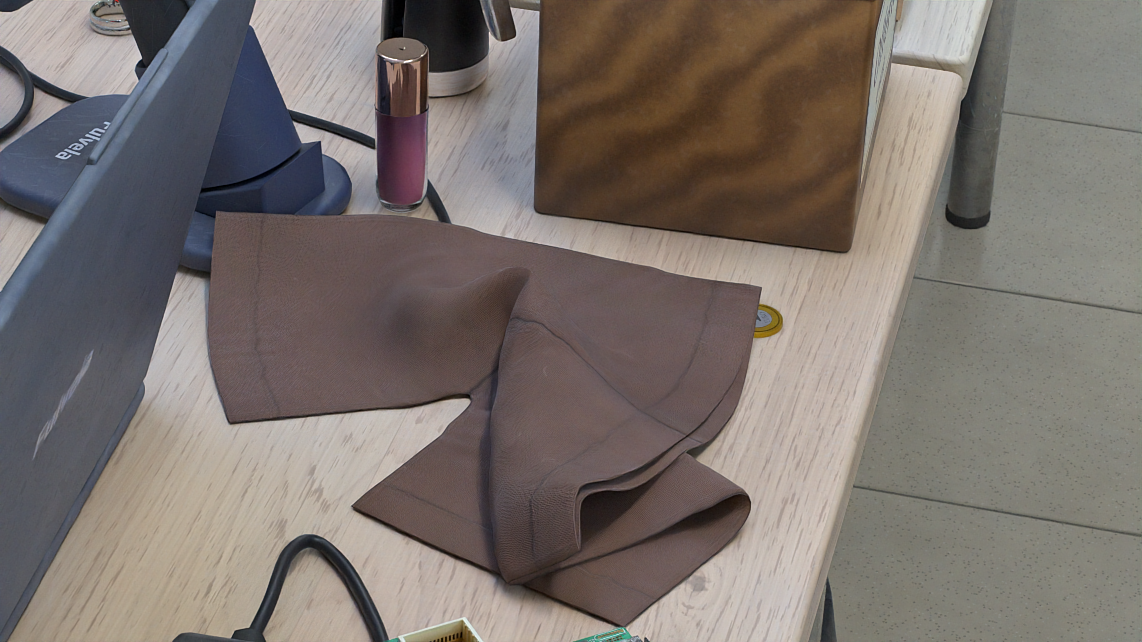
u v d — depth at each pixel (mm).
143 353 1111
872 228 1282
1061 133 2907
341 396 1158
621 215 1275
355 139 1330
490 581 1068
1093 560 2332
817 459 1137
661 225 1273
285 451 1130
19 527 962
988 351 2578
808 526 1102
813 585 1073
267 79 1235
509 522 1061
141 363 1117
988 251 2717
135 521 1090
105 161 861
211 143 1074
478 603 1057
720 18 1214
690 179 1258
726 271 1249
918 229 1286
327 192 1267
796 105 1229
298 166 1246
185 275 1232
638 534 1084
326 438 1138
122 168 889
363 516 1098
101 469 1106
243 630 1010
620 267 1244
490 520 1094
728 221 1266
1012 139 2893
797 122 1233
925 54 1420
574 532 1039
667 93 1238
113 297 975
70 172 1274
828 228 1258
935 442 2460
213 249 1219
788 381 1181
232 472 1118
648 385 1166
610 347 1190
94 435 1061
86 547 1076
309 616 1048
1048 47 3058
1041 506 2390
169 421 1144
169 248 1069
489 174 1310
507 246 1252
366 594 1051
